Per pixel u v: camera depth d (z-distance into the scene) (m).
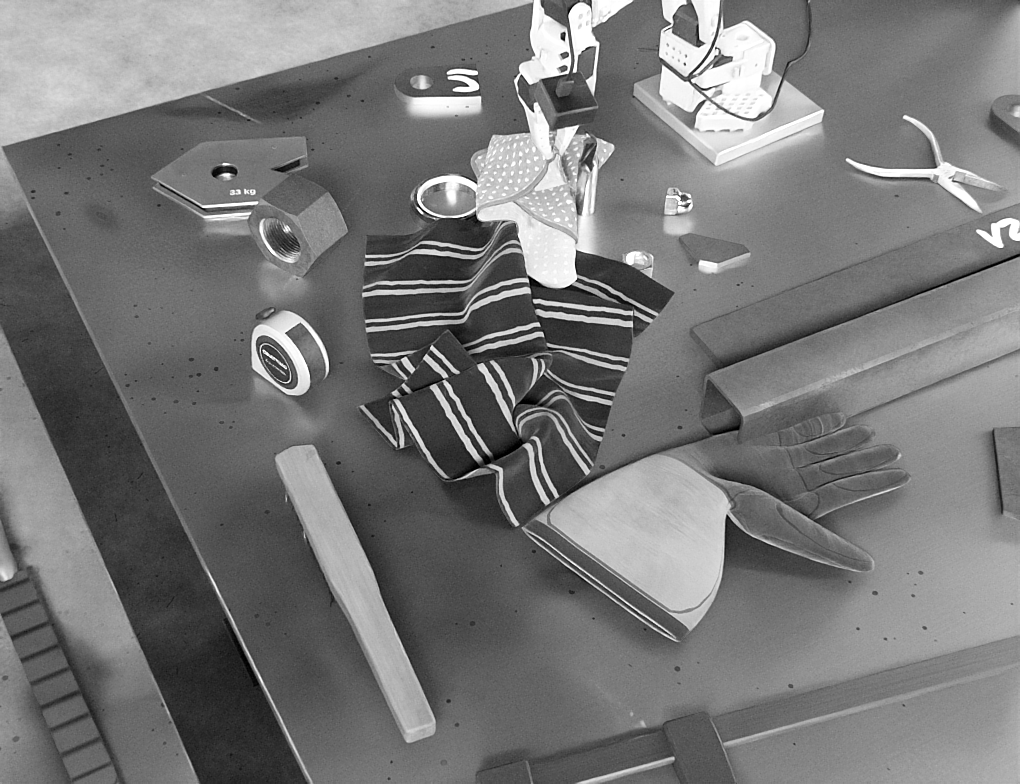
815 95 1.751
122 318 1.482
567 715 1.203
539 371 1.398
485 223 1.589
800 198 1.629
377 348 1.461
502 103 1.726
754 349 1.463
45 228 1.566
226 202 1.575
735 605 1.277
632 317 1.457
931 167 1.670
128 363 1.443
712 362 1.464
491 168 1.600
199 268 1.532
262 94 1.725
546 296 1.487
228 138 1.671
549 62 1.464
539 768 1.154
